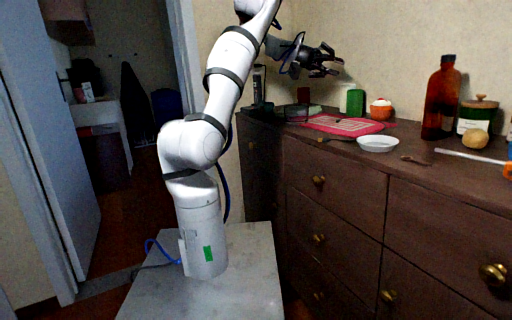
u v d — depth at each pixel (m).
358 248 0.747
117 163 2.430
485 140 0.636
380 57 1.022
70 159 1.608
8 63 1.089
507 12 0.682
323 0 1.213
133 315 0.515
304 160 0.887
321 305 0.989
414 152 0.666
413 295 0.617
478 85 0.768
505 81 0.714
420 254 0.578
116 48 3.930
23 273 1.202
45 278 1.247
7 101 1.069
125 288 1.394
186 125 0.495
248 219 1.485
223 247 0.594
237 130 1.350
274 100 1.526
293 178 0.972
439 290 0.557
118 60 3.981
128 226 1.934
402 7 0.910
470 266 0.492
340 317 0.897
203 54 1.291
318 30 1.280
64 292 1.293
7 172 1.074
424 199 0.543
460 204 0.484
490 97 0.749
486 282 0.443
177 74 3.830
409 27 0.903
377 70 1.045
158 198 2.308
